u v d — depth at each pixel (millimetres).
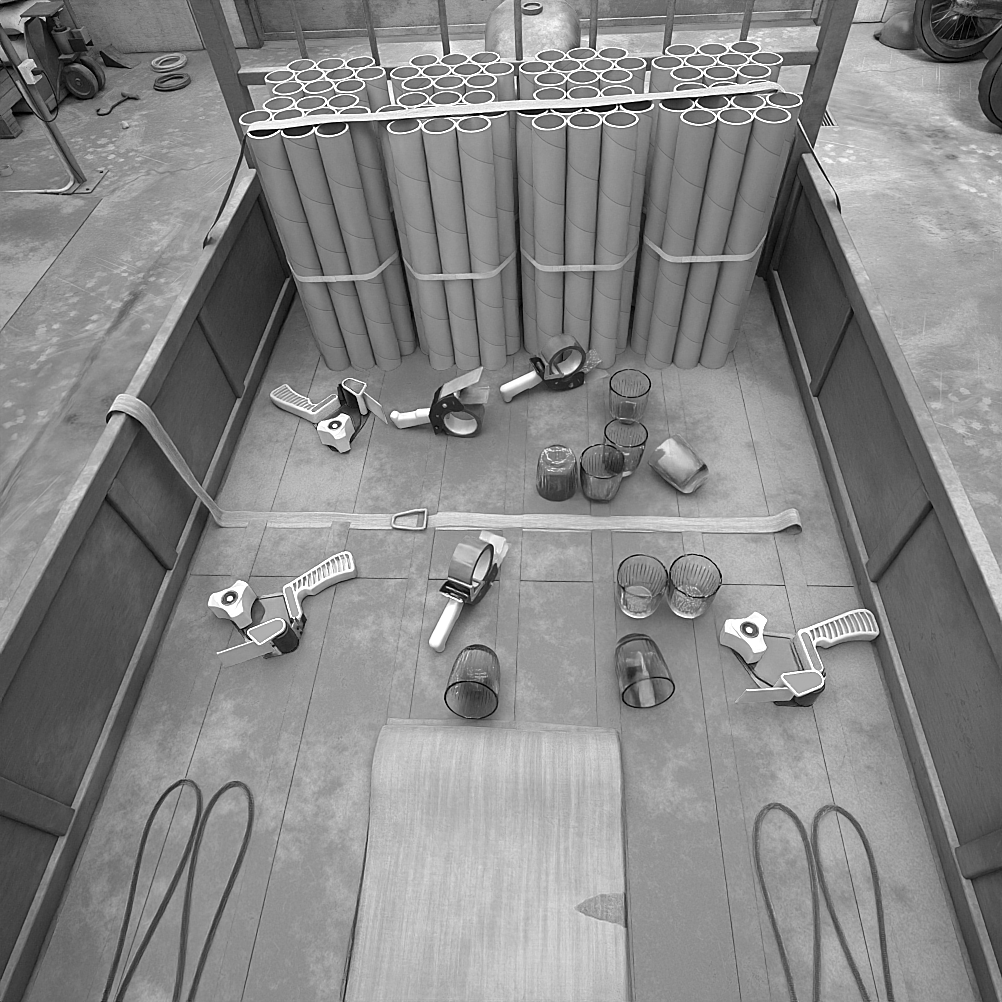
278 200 1210
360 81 1243
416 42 4281
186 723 1052
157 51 4411
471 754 958
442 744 971
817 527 1210
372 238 1287
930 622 933
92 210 3231
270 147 1137
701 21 4094
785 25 4137
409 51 4202
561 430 1383
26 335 2679
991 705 801
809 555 1176
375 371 1518
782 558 1173
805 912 862
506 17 1912
